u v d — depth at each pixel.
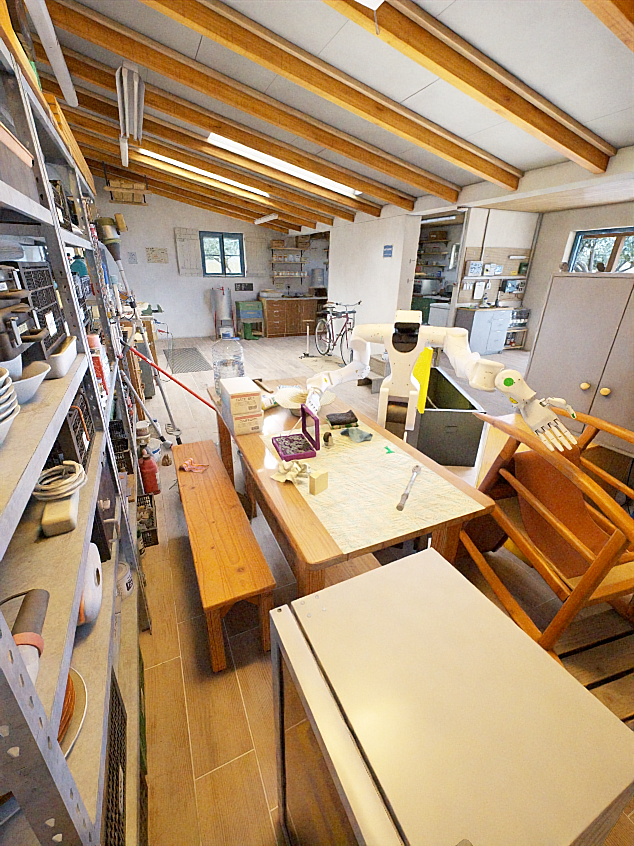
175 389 4.824
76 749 0.656
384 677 0.655
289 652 0.694
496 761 0.550
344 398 4.599
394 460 1.568
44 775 0.434
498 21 1.730
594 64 1.868
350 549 1.071
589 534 1.465
